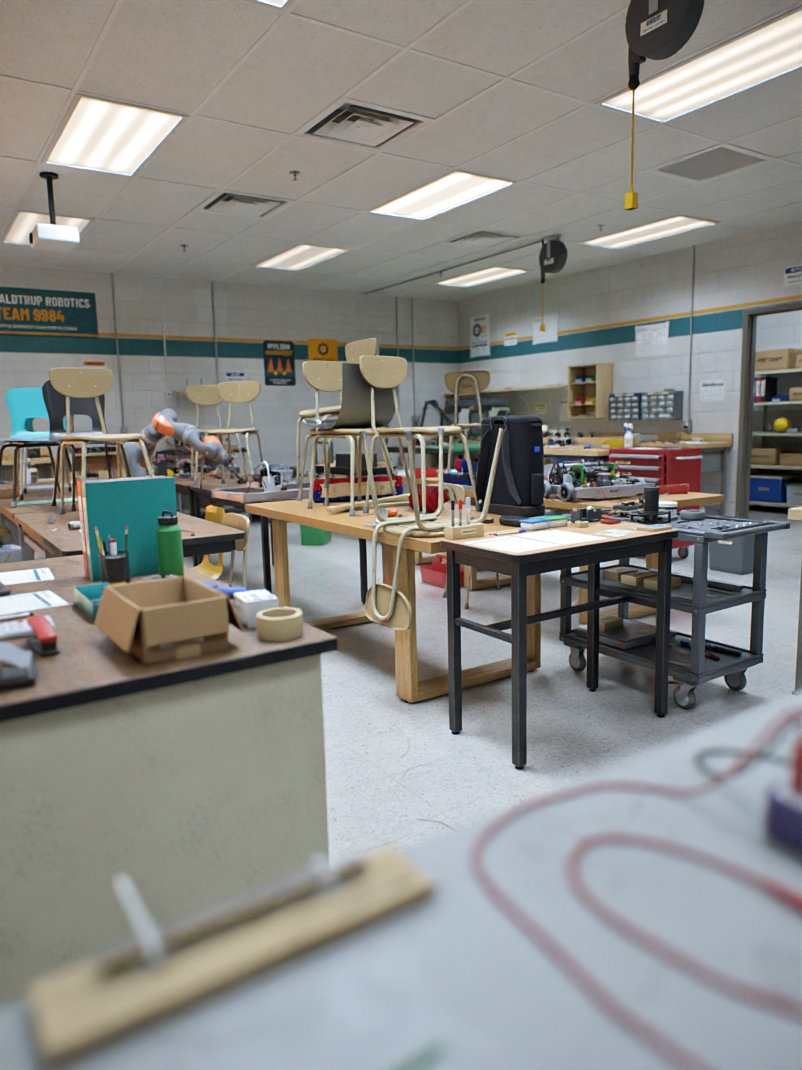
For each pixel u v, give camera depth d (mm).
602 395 8662
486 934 448
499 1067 356
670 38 2794
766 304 7126
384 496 4427
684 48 3534
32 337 7974
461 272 8842
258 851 1571
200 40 3350
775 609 4581
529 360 9853
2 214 5985
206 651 1503
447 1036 375
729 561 5616
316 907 458
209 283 8947
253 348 9334
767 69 3770
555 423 9576
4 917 1309
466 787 2470
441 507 3354
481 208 6159
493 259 8161
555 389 9516
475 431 10194
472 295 10533
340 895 469
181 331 8826
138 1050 371
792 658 3671
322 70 3667
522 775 2543
